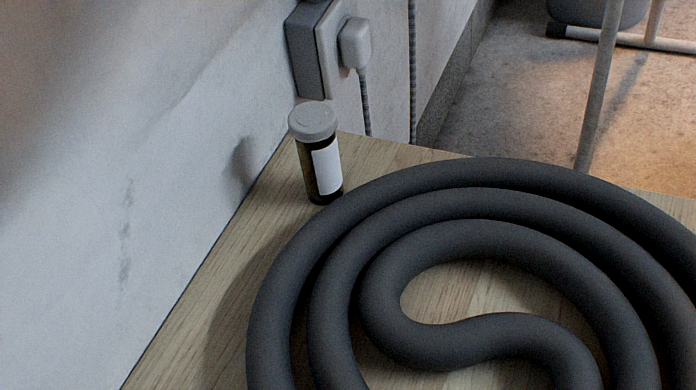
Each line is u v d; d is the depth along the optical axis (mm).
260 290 550
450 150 1306
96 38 438
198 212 590
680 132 1283
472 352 499
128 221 505
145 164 510
